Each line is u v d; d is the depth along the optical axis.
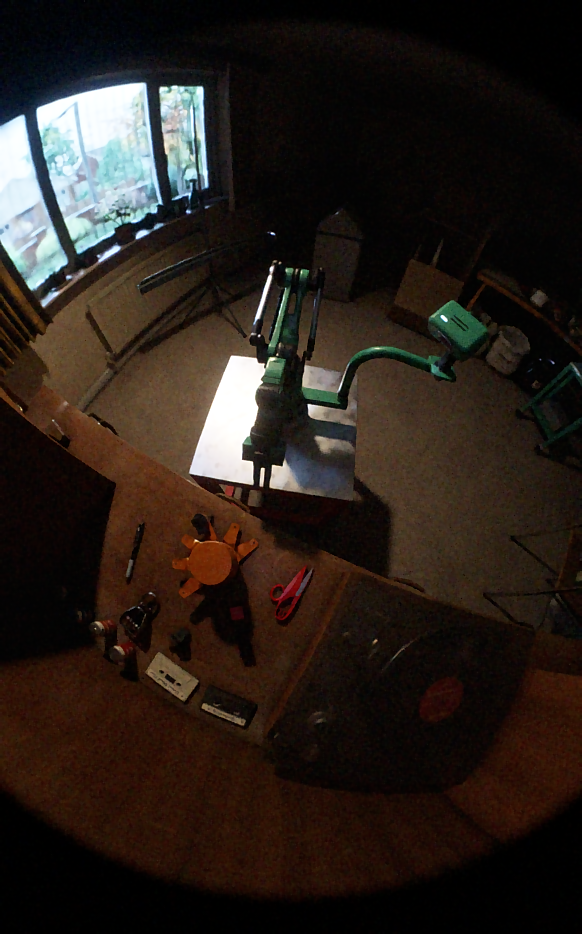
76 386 1.313
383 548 1.219
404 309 1.685
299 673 0.352
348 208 1.312
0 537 0.242
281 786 0.207
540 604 1.064
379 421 1.526
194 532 0.500
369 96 1.085
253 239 1.403
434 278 1.465
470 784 0.151
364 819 0.130
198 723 0.319
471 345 0.326
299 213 2.118
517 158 1.133
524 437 1.587
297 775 0.248
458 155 1.755
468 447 1.499
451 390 1.695
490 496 1.365
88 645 0.352
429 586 1.142
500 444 1.535
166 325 1.815
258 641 0.421
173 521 0.505
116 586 0.435
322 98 1.032
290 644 0.422
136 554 0.468
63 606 0.392
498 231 2.623
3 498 0.243
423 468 1.415
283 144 1.409
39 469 0.308
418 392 1.653
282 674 0.395
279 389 0.408
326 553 0.500
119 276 1.190
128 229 0.977
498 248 2.705
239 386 0.795
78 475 0.404
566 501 1.379
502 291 1.246
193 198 1.242
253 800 0.158
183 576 0.461
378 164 2.599
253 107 0.703
